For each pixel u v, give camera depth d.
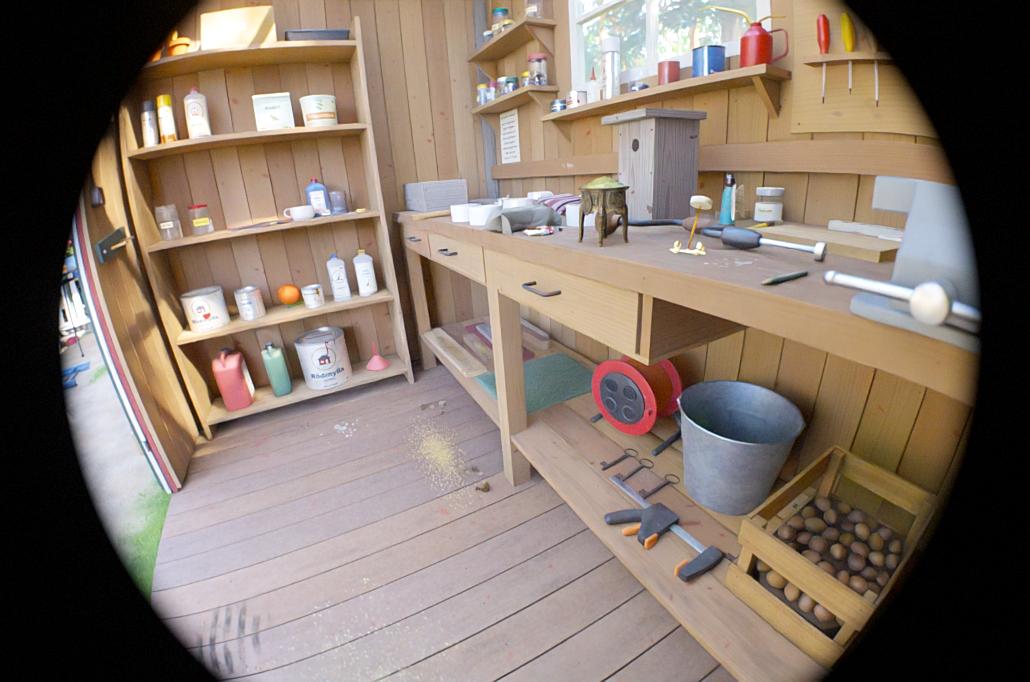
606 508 0.987
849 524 0.753
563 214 1.293
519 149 1.997
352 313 2.107
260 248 1.803
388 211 2.043
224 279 1.762
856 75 0.705
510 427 1.285
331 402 1.988
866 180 0.767
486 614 0.950
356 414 1.870
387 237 1.842
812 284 0.435
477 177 2.217
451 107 2.035
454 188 1.675
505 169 2.078
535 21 1.465
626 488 1.027
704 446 0.886
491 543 1.159
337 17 1.654
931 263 0.238
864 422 0.877
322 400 2.011
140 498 1.327
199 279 1.708
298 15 1.574
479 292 2.434
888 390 0.816
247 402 1.774
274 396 1.873
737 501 0.900
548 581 1.030
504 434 1.329
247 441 1.689
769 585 0.672
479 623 0.928
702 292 0.492
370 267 1.927
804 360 0.992
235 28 1.317
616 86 1.256
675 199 0.944
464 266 1.293
